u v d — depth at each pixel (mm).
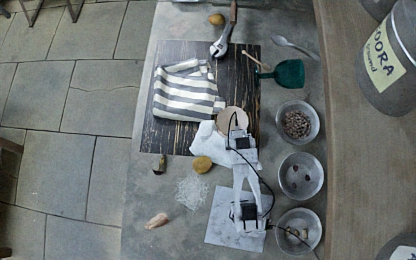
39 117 1761
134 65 1856
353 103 315
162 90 843
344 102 316
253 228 510
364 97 317
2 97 1815
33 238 1526
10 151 1693
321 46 351
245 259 732
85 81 1830
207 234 746
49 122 1750
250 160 543
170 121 846
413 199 280
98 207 1594
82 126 1739
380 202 281
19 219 1560
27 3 2085
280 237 728
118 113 1761
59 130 1737
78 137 1718
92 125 1741
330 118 314
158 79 846
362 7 359
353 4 360
